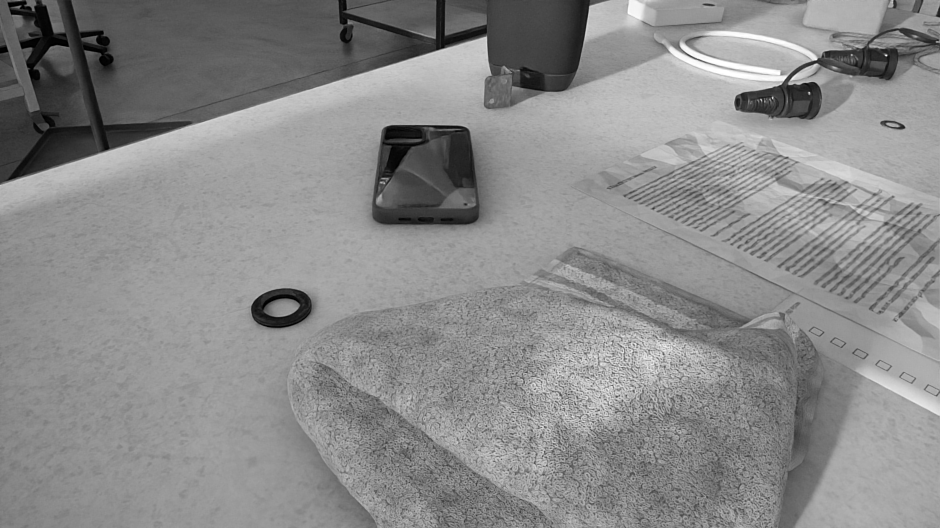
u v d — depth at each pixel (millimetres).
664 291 423
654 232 490
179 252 452
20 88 2497
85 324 389
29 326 386
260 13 4143
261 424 332
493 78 658
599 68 786
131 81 3133
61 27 3822
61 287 417
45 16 3224
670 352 283
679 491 252
